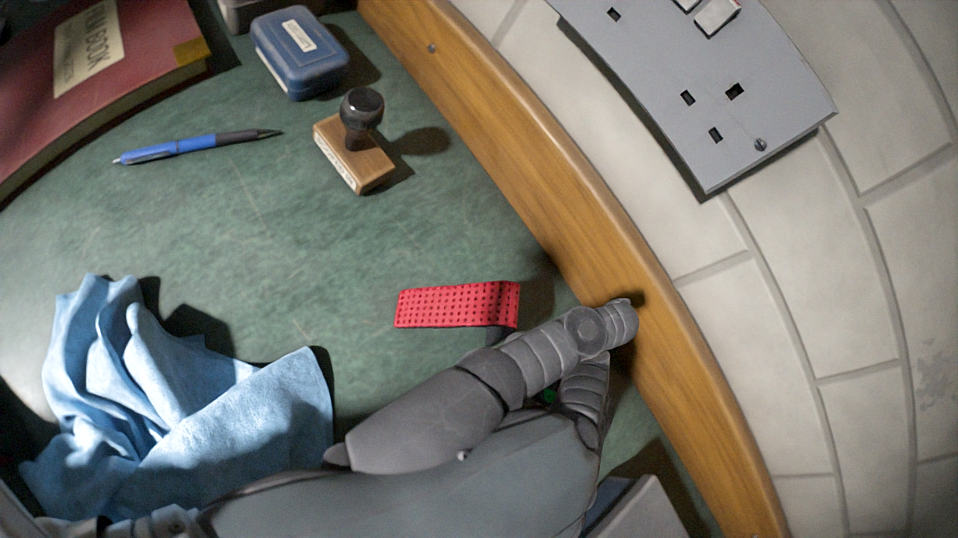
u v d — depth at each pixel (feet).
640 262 0.826
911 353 0.391
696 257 0.765
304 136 0.896
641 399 1.022
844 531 0.588
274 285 0.761
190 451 0.482
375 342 0.807
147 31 0.703
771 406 0.739
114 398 0.469
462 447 0.272
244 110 0.852
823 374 0.592
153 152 0.695
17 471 0.320
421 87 1.091
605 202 0.835
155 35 0.712
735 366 0.792
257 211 0.794
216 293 0.703
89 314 0.510
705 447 0.906
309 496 0.213
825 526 0.653
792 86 0.373
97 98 0.601
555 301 1.015
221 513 0.191
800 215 0.534
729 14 0.377
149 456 0.447
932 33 0.180
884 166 0.360
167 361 0.548
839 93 0.378
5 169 0.431
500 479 0.256
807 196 0.508
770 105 0.415
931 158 0.275
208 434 0.517
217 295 0.703
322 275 0.810
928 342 0.351
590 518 0.735
